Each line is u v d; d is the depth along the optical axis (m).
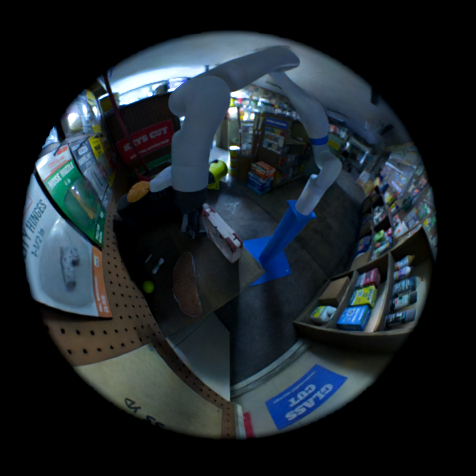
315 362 0.346
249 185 1.831
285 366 0.494
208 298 0.269
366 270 0.516
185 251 0.335
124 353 0.060
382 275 0.349
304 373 0.306
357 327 0.256
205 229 0.375
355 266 0.906
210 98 0.073
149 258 0.317
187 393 0.061
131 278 0.225
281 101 3.096
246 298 1.038
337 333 0.323
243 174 1.750
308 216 0.515
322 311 0.699
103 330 0.059
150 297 0.258
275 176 1.665
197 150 0.143
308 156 1.775
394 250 0.236
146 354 0.094
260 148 1.441
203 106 0.081
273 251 0.902
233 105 1.861
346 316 0.401
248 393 0.328
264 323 0.898
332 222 1.540
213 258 0.326
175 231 0.371
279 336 0.809
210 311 0.252
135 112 0.273
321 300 0.823
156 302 0.252
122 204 0.255
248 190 1.836
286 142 1.069
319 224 1.507
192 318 0.240
